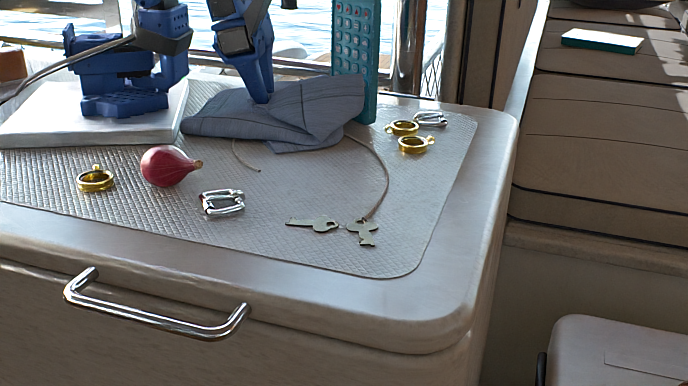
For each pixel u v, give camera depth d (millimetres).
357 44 661
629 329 798
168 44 633
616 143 1063
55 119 637
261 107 654
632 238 911
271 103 656
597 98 1286
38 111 657
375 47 647
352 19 657
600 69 1515
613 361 741
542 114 1210
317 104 628
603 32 1859
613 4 2159
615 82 1429
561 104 1258
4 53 782
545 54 1640
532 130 1135
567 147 1052
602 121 1161
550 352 778
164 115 654
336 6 669
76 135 612
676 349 765
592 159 1006
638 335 788
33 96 700
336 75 633
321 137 615
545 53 1650
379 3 629
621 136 1092
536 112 1224
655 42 1772
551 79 1427
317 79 690
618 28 1937
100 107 643
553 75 1465
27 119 635
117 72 656
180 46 647
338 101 630
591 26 1949
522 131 1138
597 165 986
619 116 1186
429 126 684
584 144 1061
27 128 613
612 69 1515
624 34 1842
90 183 529
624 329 798
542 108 1243
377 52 651
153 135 622
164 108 671
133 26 633
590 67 1527
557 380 716
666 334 790
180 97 707
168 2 632
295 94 639
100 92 658
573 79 1430
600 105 1245
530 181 944
